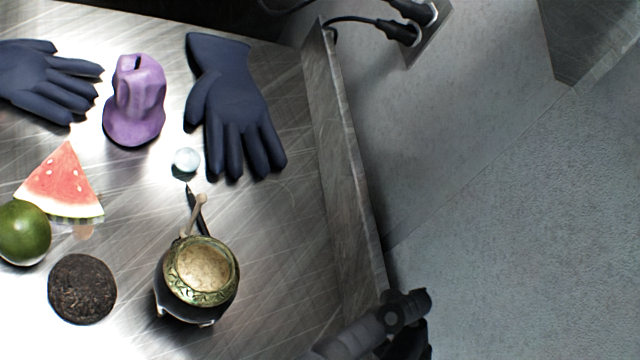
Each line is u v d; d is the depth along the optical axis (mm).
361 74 764
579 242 361
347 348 218
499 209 455
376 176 680
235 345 523
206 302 433
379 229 652
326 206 697
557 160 396
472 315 463
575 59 356
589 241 351
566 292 363
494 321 434
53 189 509
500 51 480
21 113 564
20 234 416
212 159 639
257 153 675
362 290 573
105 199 556
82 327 456
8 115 553
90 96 613
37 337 425
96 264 471
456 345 476
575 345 342
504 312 425
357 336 223
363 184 633
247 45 815
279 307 577
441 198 539
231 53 771
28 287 450
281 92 807
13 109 561
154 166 616
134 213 564
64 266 450
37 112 562
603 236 339
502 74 474
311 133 779
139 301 504
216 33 827
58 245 495
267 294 581
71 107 590
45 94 576
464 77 531
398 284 592
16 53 567
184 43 777
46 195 501
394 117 658
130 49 717
